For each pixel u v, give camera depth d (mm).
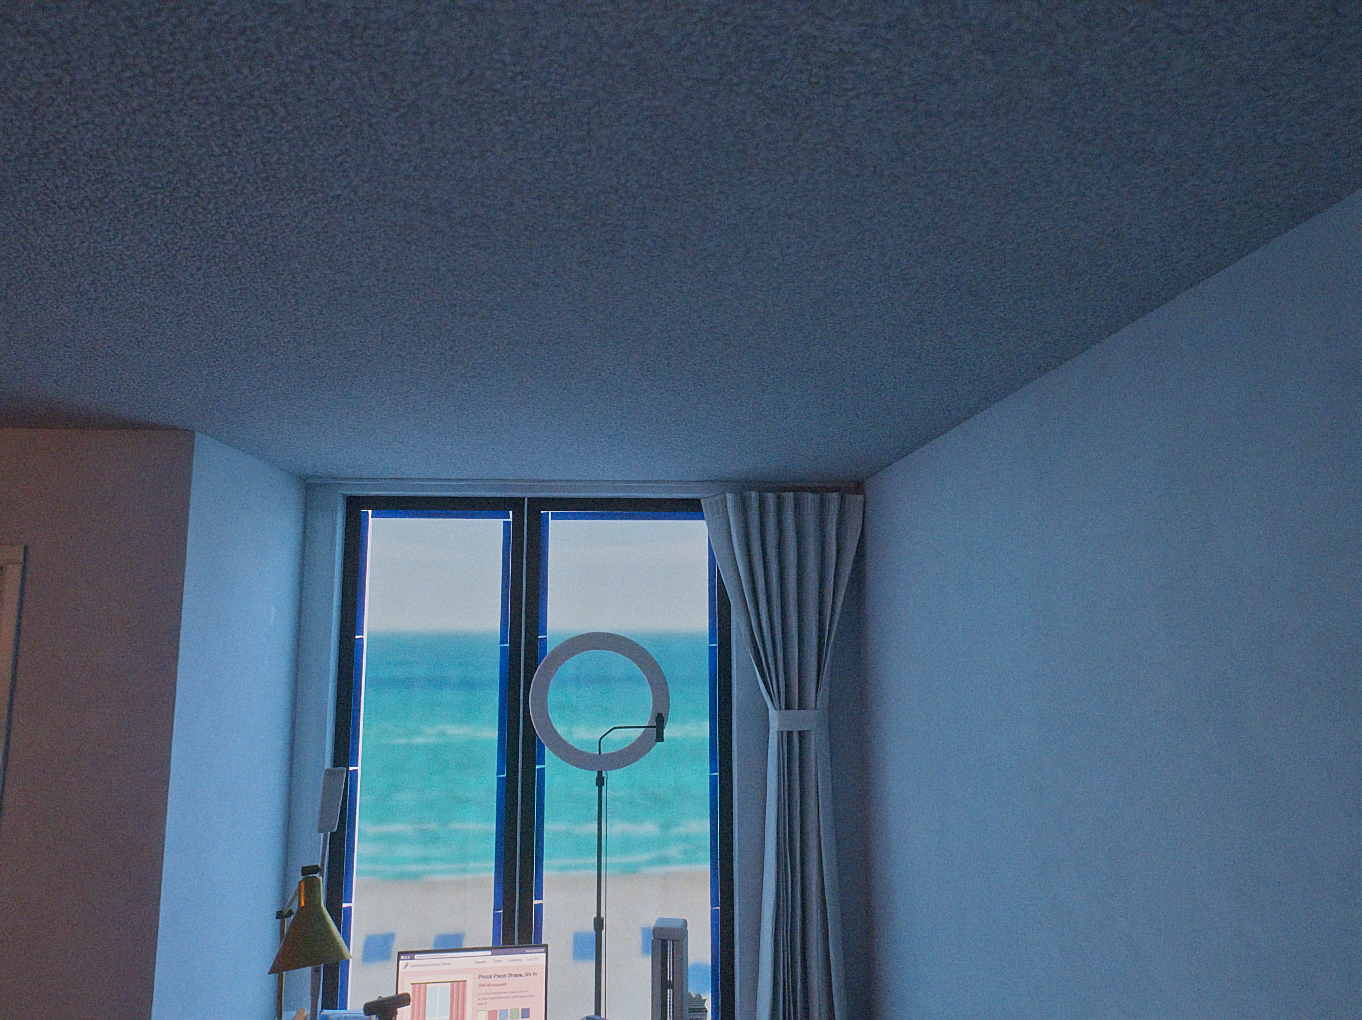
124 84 925
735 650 3508
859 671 3522
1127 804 1662
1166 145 1043
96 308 1582
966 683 2439
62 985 2361
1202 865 1448
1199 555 1461
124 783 2439
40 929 2377
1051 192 1156
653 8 811
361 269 1408
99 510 2535
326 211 1210
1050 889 1957
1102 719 1751
